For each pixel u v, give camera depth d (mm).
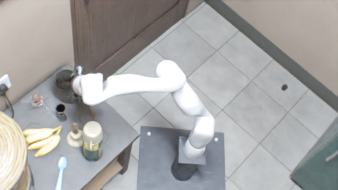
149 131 2657
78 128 2064
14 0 1587
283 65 3006
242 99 2863
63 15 1897
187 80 2868
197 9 3137
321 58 2724
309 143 2791
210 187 2557
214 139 2695
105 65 2612
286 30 2785
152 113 2728
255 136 2759
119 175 2527
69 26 1996
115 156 2030
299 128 2828
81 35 2142
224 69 2945
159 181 2530
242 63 2987
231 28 3105
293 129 2819
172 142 2647
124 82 1595
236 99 2857
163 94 2798
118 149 2046
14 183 1502
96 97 1546
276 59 3018
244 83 2919
